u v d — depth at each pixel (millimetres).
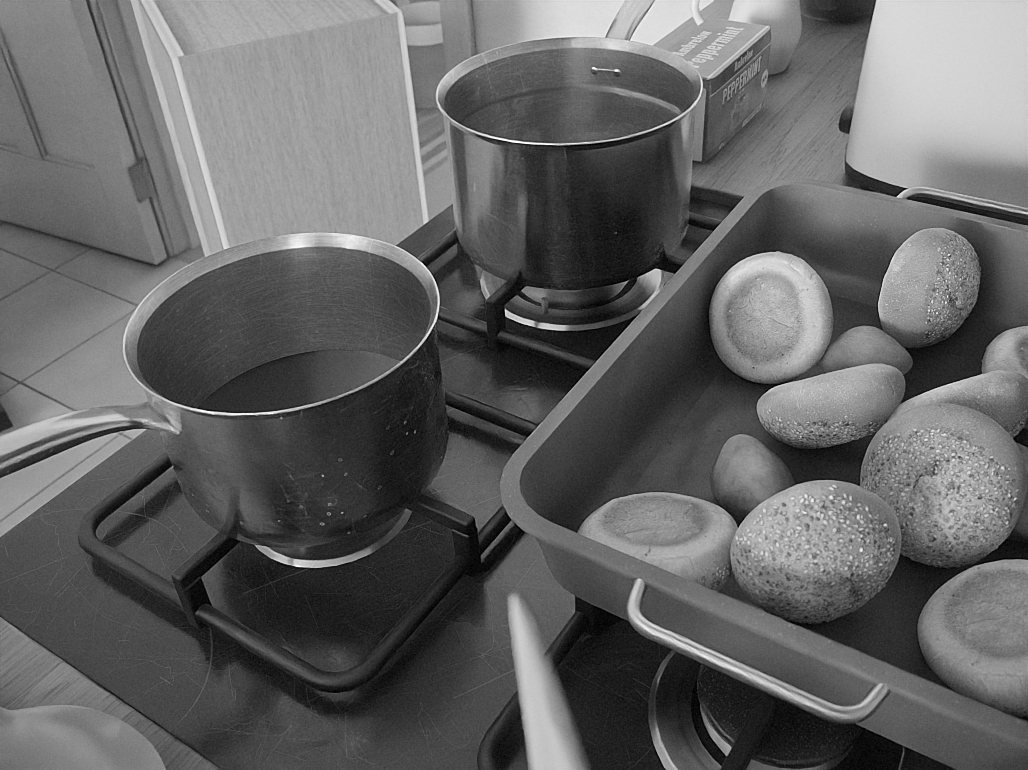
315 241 577
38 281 2530
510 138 786
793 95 992
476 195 672
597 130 791
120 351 2279
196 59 1260
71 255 2621
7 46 2339
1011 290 615
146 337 526
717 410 582
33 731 463
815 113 958
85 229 2604
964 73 732
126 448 650
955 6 713
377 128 1414
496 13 1630
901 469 465
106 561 557
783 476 499
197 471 498
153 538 587
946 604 435
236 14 1388
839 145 905
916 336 589
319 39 1310
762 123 947
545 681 134
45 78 2341
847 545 417
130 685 509
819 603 430
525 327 731
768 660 416
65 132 2425
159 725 491
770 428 527
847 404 496
